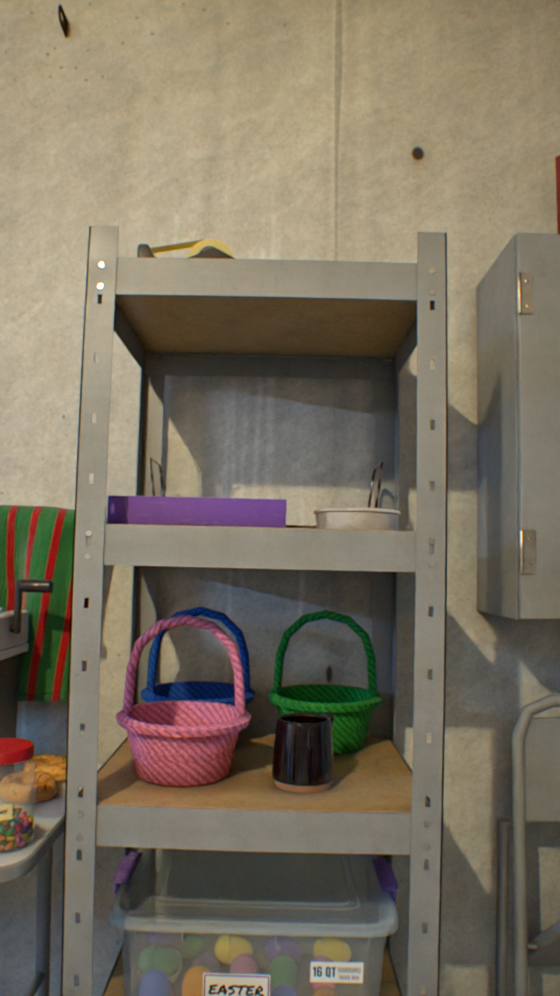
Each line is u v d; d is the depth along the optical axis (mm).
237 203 1339
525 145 1345
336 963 921
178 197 1341
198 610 1179
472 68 1357
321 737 929
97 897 1251
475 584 1287
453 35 1362
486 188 1339
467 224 1334
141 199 1341
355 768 1036
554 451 1068
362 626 1283
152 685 1167
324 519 954
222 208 1339
